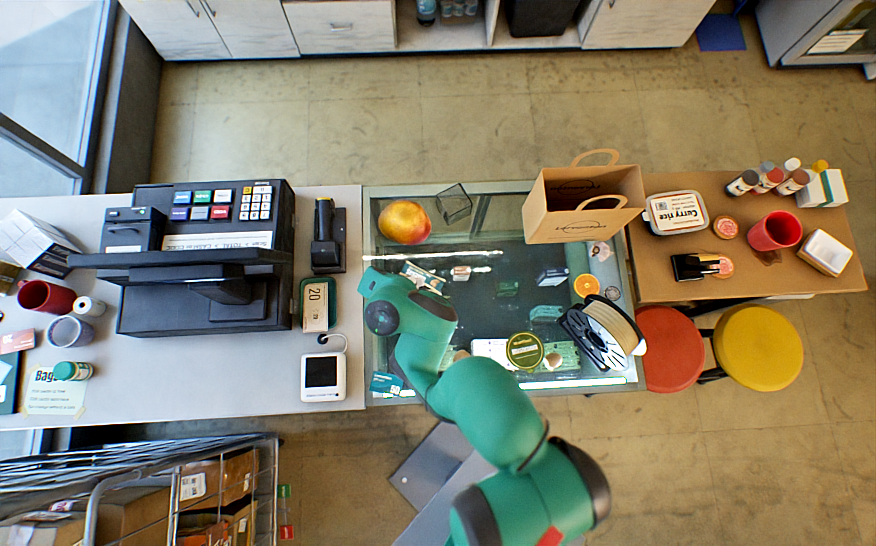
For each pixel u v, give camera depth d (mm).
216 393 1227
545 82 2563
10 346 1229
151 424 2043
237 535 1598
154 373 1235
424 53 2564
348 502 1984
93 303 1231
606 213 1153
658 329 1590
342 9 2159
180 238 1174
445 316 876
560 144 2465
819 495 2045
